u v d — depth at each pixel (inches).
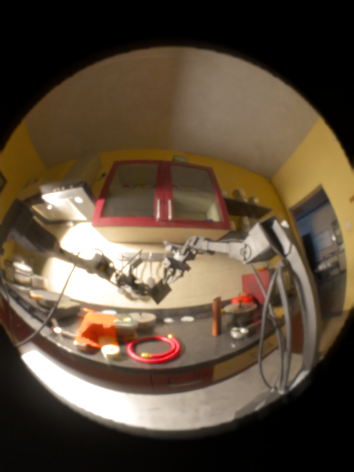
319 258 81.39
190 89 20.80
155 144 53.01
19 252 22.84
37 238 3.46
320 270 46.57
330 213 55.21
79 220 33.34
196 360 9.25
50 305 12.71
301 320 12.59
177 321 25.47
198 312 31.16
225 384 4.60
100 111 25.32
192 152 59.06
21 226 2.23
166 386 7.18
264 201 56.62
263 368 4.58
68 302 19.86
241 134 41.46
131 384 6.52
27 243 3.00
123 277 14.57
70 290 27.01
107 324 13.60
